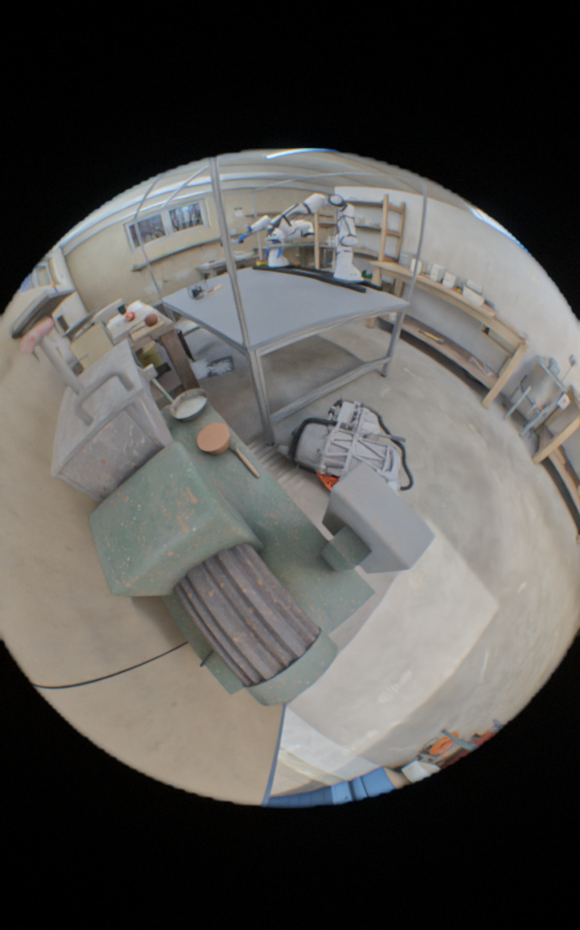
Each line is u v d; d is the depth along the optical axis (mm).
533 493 1051
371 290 1067
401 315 1077
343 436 1033
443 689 600
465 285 1061
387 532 261
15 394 280
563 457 914
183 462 257
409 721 532
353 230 710
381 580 974
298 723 627
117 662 283
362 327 2062
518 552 887
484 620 752
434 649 749
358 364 1708
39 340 94
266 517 549
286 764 441
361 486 292
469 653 676
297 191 1484
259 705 571
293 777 353
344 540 319
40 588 211
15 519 217
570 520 832
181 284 2390
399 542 254
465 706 463
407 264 1325
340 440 1017
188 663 520
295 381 1625
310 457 1069
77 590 333
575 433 760
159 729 187
